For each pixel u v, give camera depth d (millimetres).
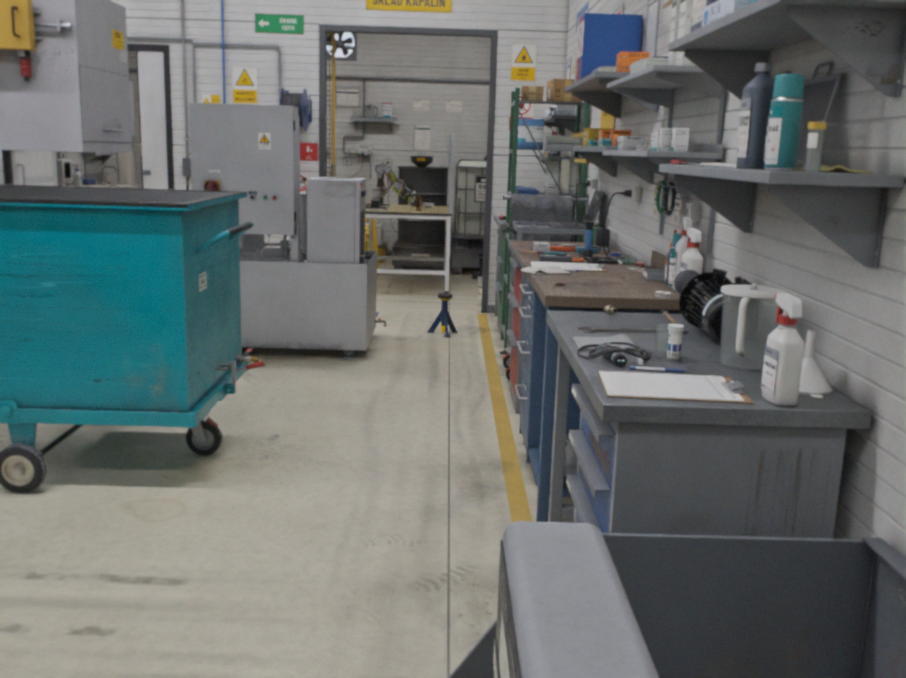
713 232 3103
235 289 4188
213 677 2330
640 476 1943
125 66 3894
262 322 5773
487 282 7619
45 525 3211
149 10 7146
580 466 2426
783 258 2451
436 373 5558
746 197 2693
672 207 3517
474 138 10884
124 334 3404
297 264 5695
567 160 6040
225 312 4009
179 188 7441
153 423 3462
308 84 7272
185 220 3358
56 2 3353
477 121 10841
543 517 3248
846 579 1833
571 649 425
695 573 1828
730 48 2557
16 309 3381
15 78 3410
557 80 5892
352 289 5731
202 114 5496
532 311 3638
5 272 3351
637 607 1843
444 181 9922
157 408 3466
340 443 4195
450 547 3135
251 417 4550
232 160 5555
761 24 2083
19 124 3446
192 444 3955
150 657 2412
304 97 7053
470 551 3108
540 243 4498
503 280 6512
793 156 1896
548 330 3101
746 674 1877
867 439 1944
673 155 2978
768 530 1972
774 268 2516
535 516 3424
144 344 3412
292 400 4875
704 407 1891
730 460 1937
